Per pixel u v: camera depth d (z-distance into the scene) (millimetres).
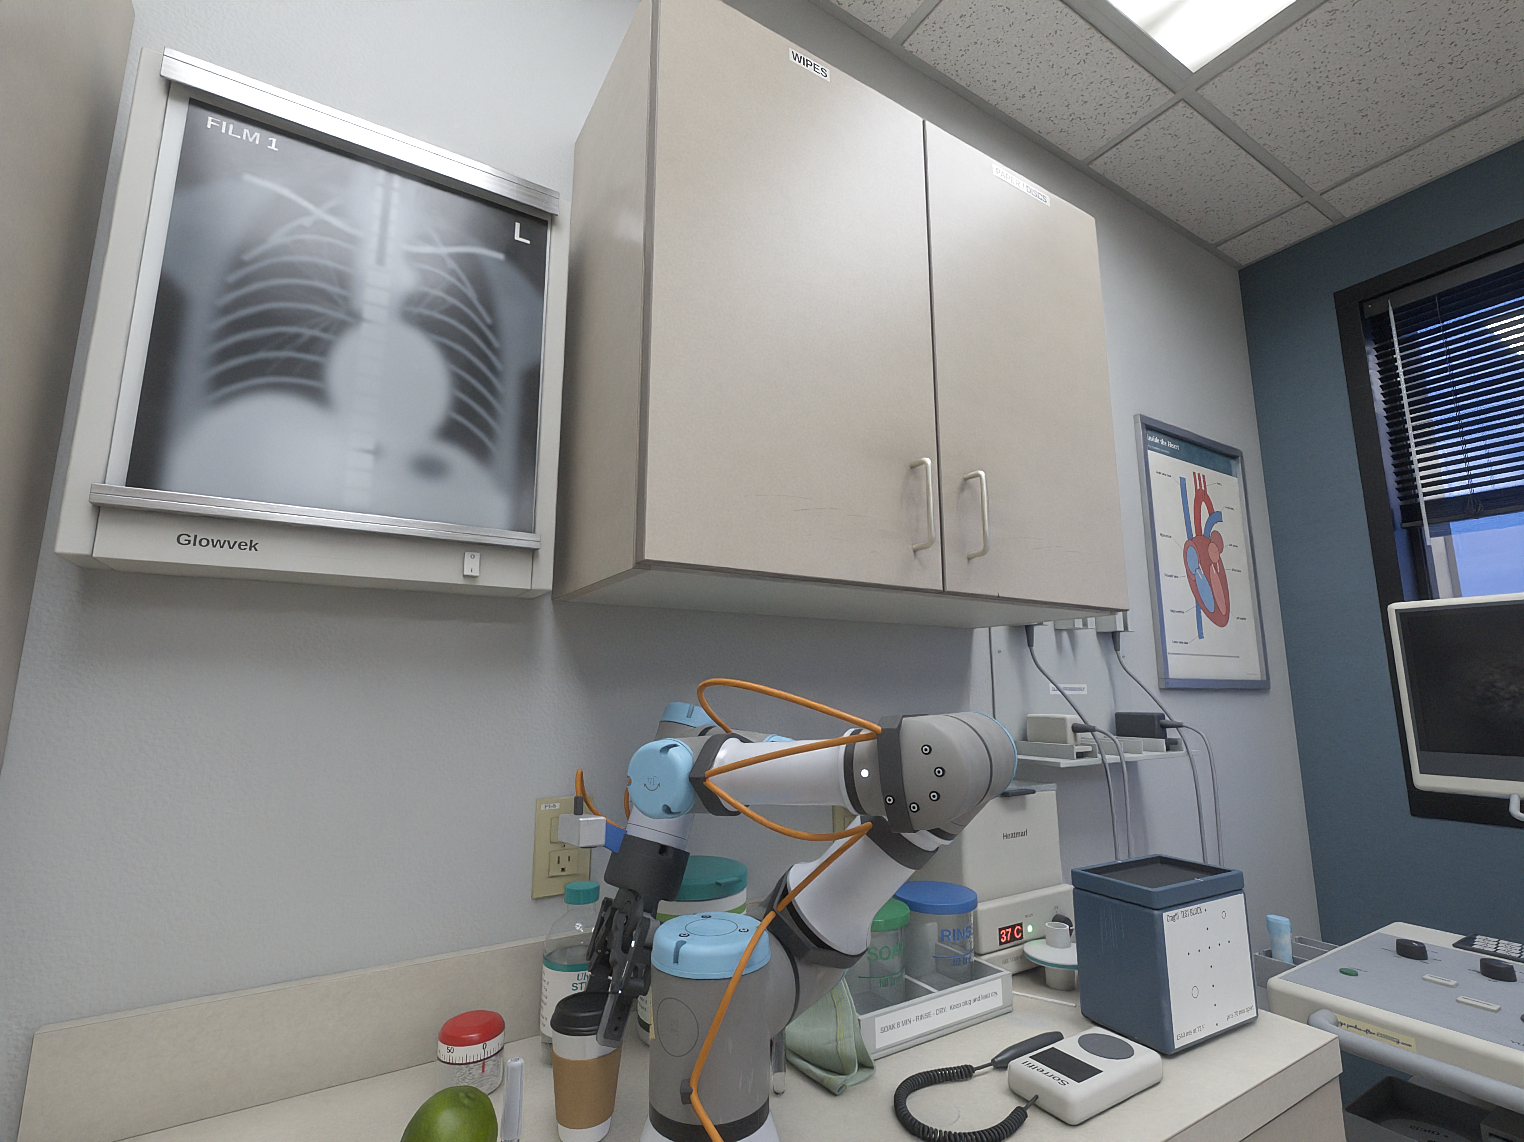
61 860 631
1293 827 1831
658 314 691
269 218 710
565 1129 604
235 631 721
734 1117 484
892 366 854
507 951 793
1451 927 1621
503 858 823
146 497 618
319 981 701
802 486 755
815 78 855
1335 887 1809
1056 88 1491
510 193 836
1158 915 767
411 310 768
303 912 717
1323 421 1922
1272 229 1947
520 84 976
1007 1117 626
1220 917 817
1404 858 1701
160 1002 652
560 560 874
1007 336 985
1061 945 929
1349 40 1381
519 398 815
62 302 643
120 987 639
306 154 738
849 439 800
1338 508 1876
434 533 738
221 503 646
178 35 770
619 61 848
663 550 657
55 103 588
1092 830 1398
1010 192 1039
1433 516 1735
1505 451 1640
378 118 869
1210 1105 663
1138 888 785
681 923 551
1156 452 1729
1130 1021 781
